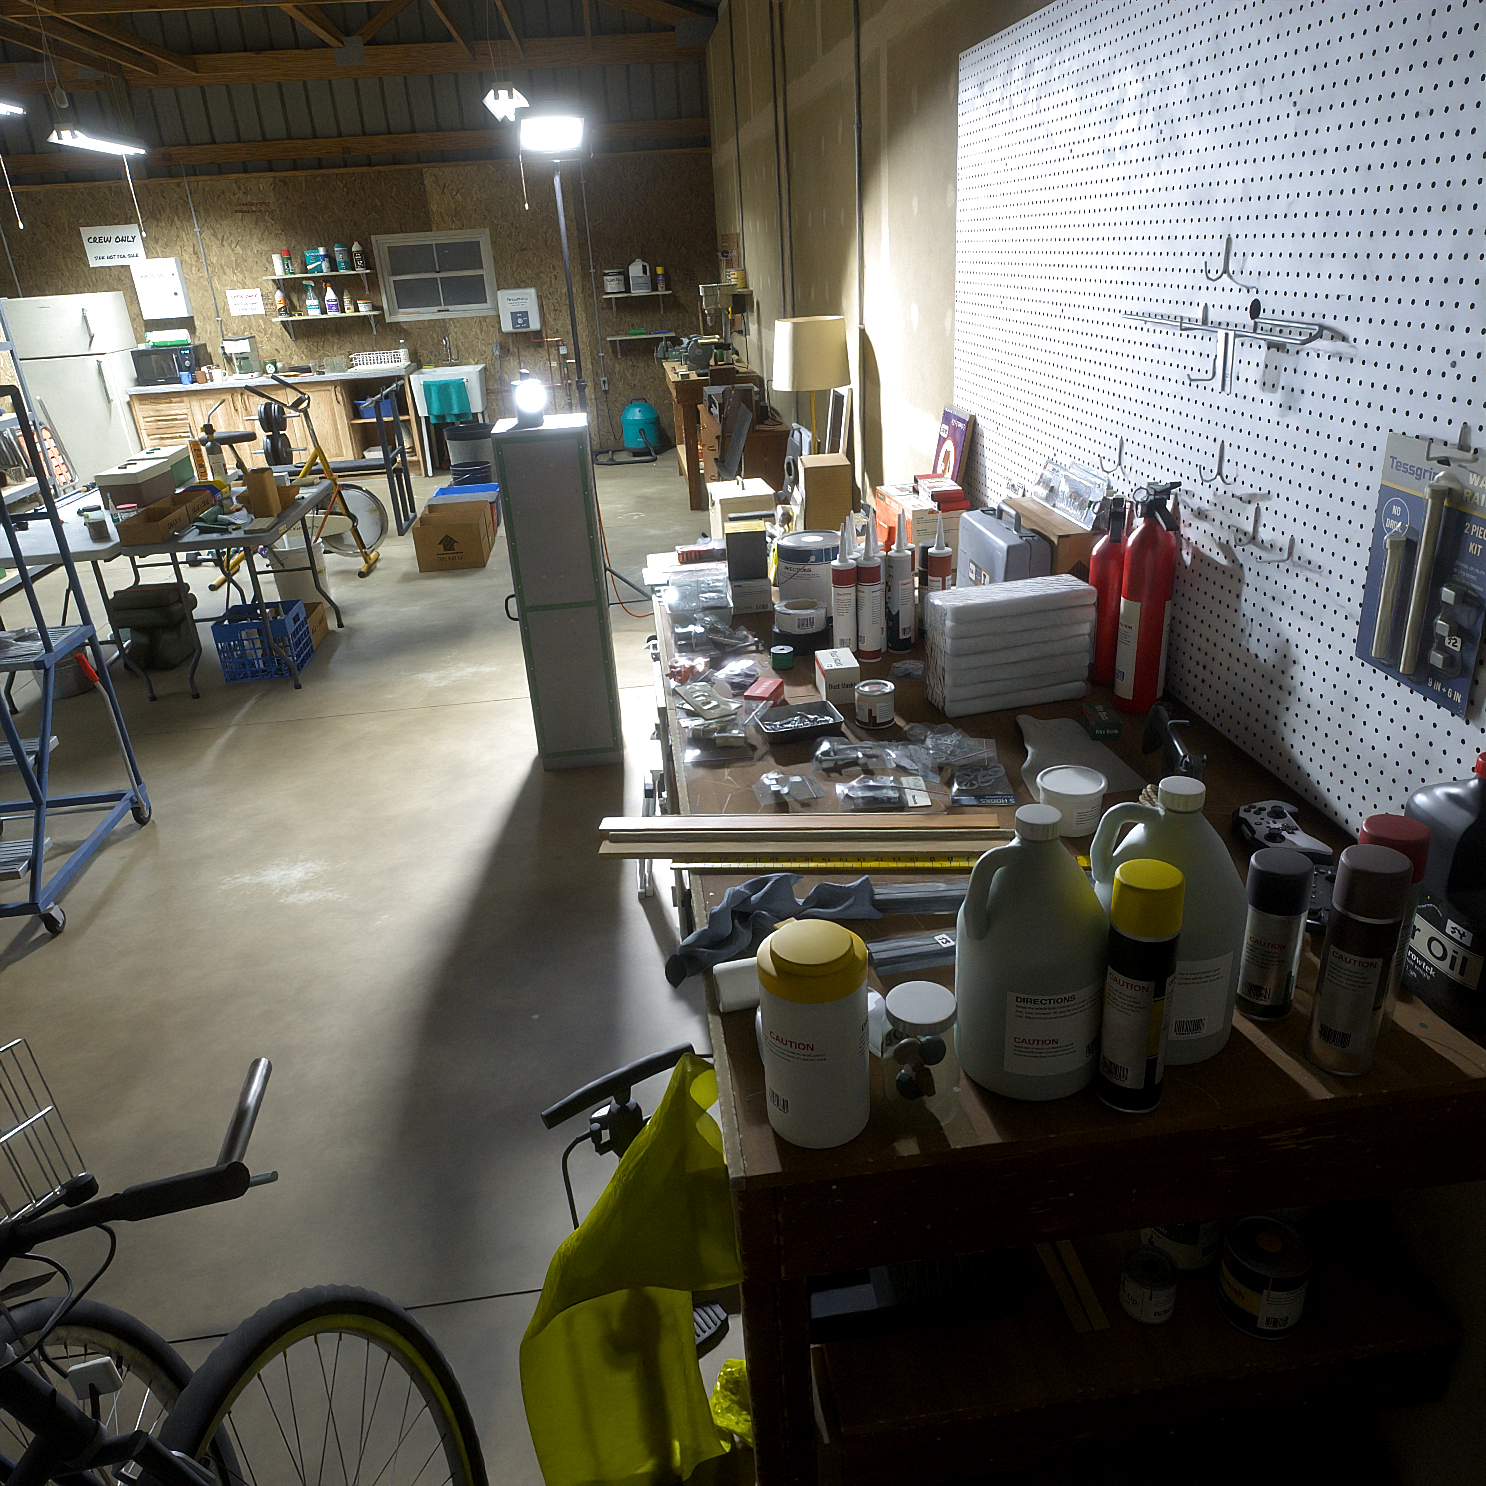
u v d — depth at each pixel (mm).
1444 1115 1182
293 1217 2254
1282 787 1761
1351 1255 1598
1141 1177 1166
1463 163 1249
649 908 3227
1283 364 1625
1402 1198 1585
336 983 2979
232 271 9501
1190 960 1138
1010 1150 1121
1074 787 1644
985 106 2744
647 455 10195
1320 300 1525
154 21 8854
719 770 1937
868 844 1649
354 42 9002
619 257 9812
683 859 1654
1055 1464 1719
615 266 9838
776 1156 1116
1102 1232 1192
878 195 3985
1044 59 2362
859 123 4119
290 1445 1817
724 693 2265
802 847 1652
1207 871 1127
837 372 4428
